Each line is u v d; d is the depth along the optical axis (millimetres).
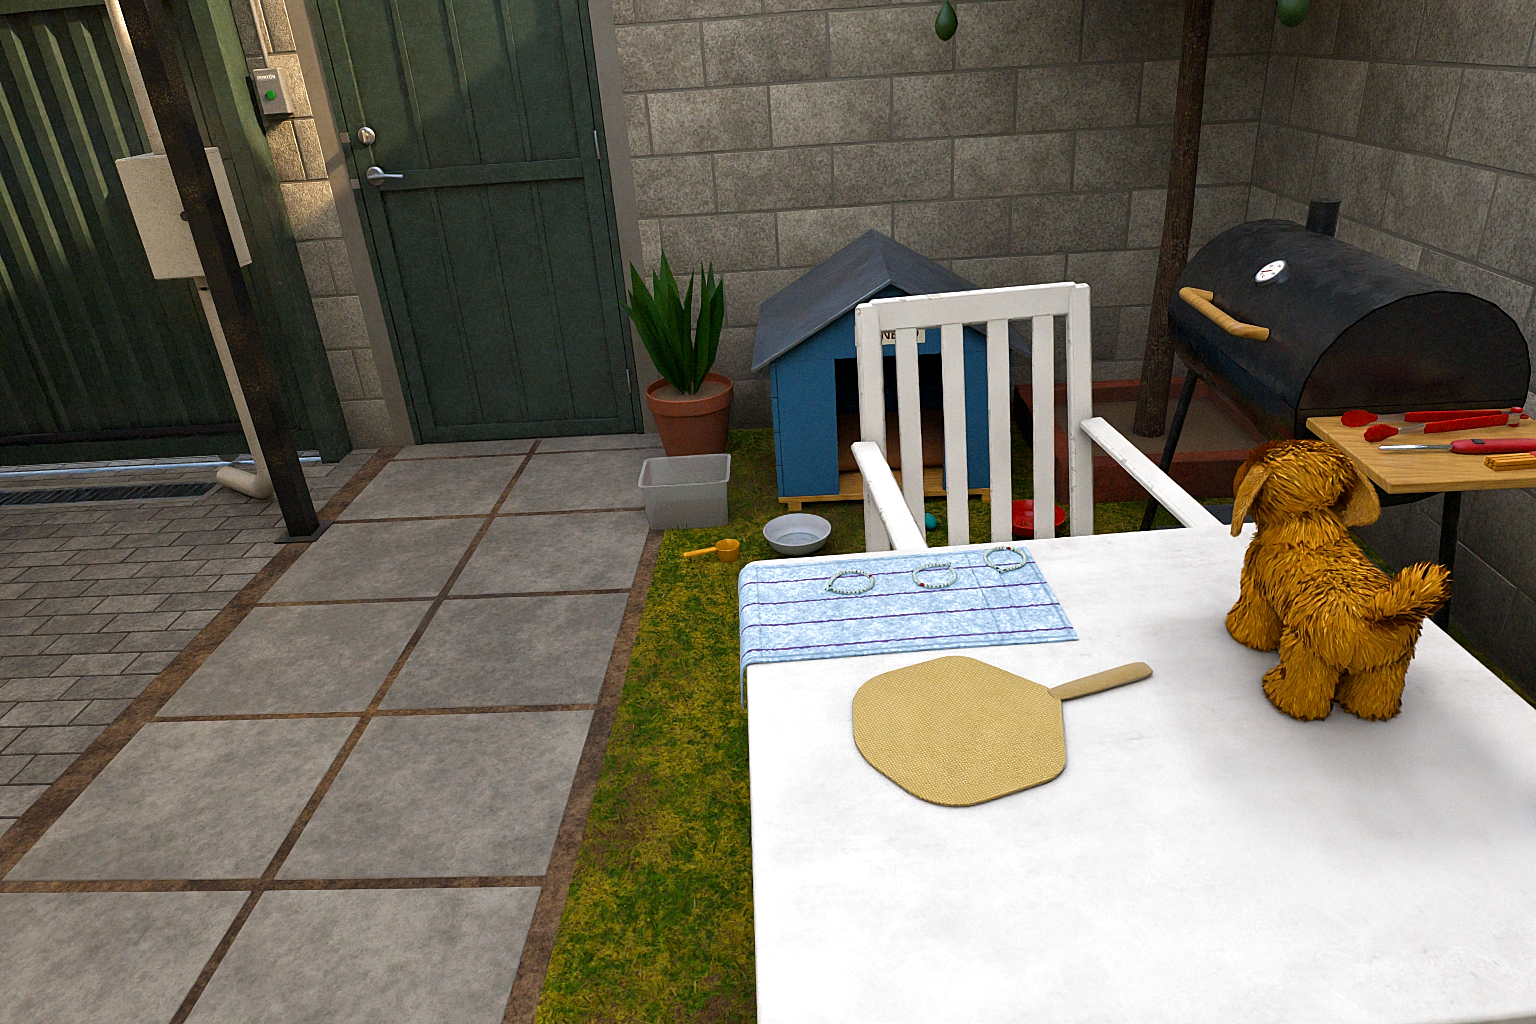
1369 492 977
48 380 3526
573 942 1611
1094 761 905
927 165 3179
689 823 1839
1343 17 2569
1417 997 669
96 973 1606
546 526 3005
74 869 1822
